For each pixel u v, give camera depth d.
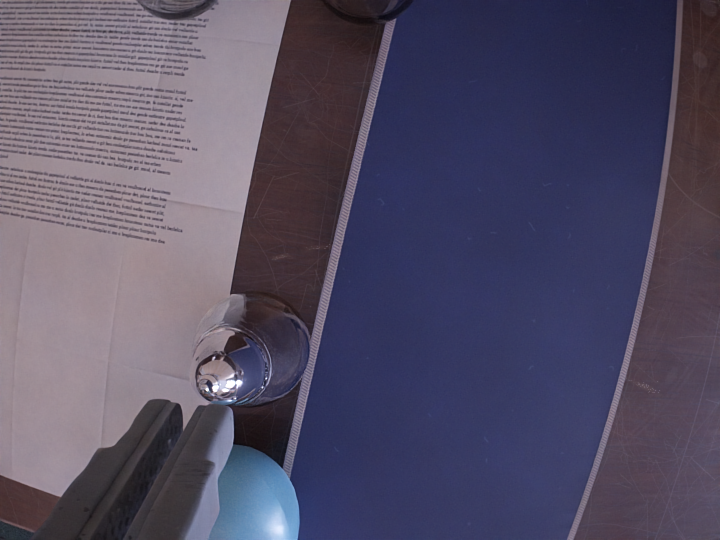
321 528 0.287
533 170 0.281
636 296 0.284
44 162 0.283
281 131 0.284
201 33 0.281
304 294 0.287
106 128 0.282
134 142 0.283
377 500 0.287
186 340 0.287
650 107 0.280
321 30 0.282
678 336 0.289
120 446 0.140
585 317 0.284
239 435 0.289
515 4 0.277
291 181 0.285
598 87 0.279
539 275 0.283
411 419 0.285
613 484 0.292
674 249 0.287
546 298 0.283
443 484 0.287
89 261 0.285
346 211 0.281
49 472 0.289
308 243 0.286
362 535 0.287
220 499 0.234
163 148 0.283
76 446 0.289
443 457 0.286
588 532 0.293
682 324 0.289
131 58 0.281
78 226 0.284
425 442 0.286
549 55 0.279
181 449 0.144
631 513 0.293
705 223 0.287
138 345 0.287
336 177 0.285
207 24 0.280
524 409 0.285
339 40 0.282
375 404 0.285
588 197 0.282
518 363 0.284
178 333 0.286
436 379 0.285
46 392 0.287
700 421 0.291
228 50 0.281
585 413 0.286
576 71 0.279
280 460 0.290
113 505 0.117
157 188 0.284
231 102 0.282
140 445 0.143
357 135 0.284
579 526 0.293
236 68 0.282
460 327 0.284
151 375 0.287
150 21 0.280
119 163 0.283
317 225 0.286
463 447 0.286
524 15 0.278
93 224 0.284
